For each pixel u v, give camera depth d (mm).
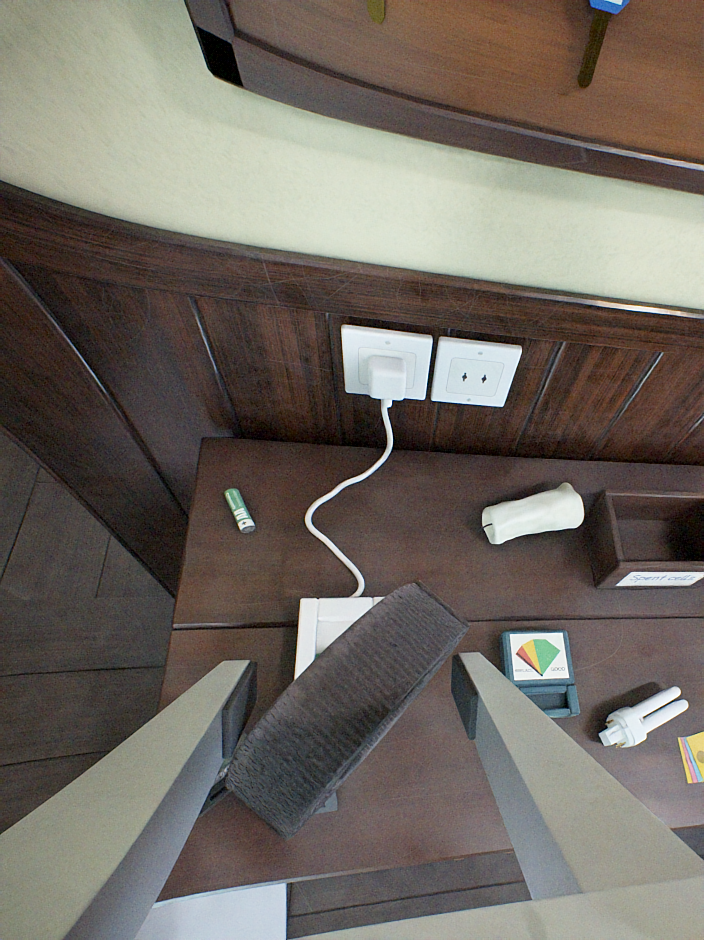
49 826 84
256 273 433
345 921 1093
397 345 504
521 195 407
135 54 335
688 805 547
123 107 353
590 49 315
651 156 366
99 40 334
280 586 545
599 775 104
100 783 93
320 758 135
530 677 539
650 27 318
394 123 334
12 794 1073
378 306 471
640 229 441
